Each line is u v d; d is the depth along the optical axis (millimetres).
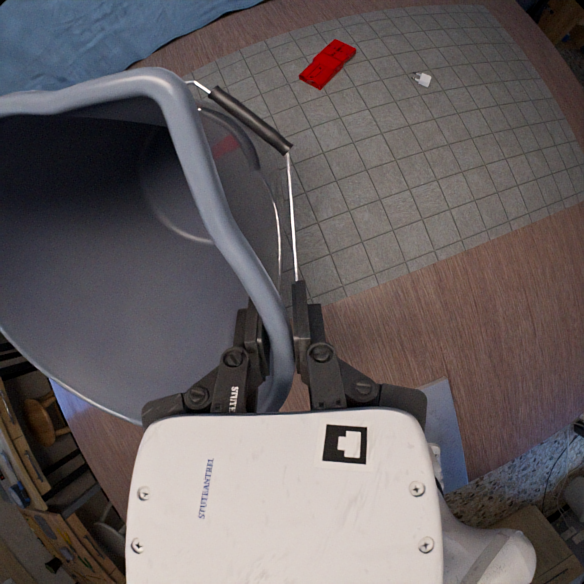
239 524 64
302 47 525
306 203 544
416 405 106
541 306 490
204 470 78
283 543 60
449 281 518
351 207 534
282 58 532
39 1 227
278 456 81
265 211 179
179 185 376
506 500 1266
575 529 924
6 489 772
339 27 510
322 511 67
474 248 507
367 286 538
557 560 660
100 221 326
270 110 543
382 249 531
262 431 89
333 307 549
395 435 84
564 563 606
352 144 526
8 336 212
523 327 499
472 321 515
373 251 533
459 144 497
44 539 832
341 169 532
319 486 73
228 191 137
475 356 517
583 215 459
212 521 65
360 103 519
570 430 1192
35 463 897
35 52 348
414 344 532
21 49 311
